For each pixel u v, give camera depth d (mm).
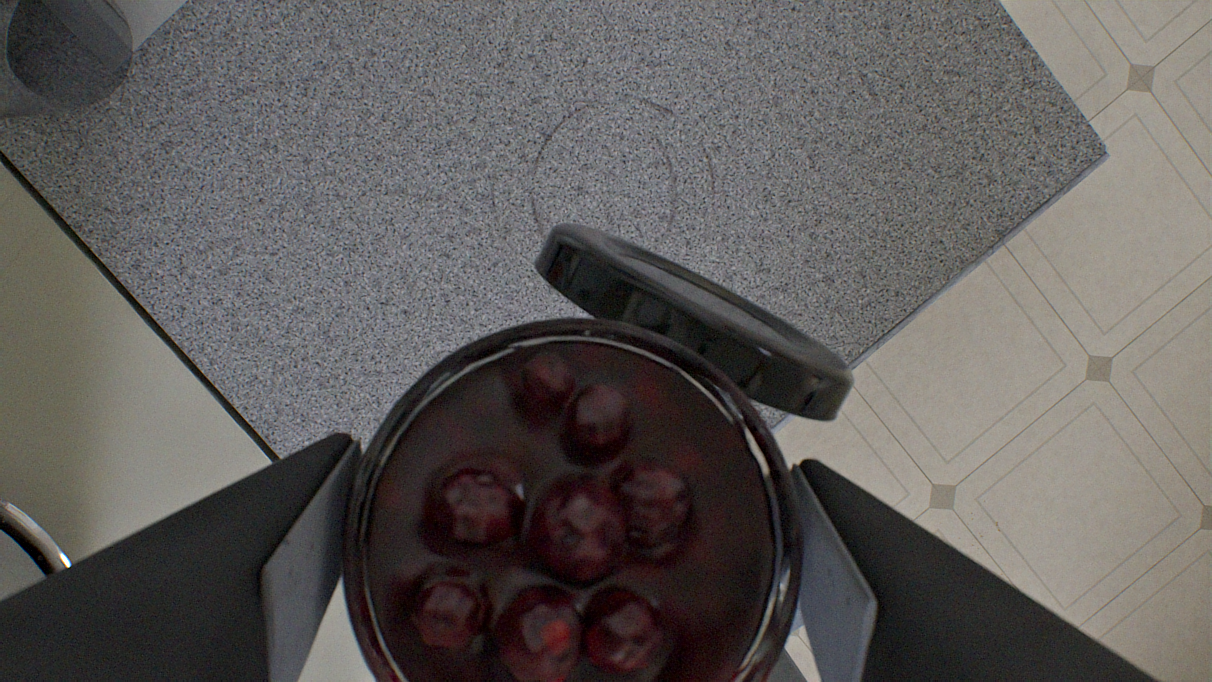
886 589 109
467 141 422
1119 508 1421
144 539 105
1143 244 1381
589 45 420
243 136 416
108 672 82
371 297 427
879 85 429
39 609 90
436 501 132
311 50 414
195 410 428
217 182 418
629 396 139
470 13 416
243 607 100
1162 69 1356
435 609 126
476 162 423
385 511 133
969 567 112
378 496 133
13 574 402
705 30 422
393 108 419
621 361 141
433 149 421
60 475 427
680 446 139
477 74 419
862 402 1383
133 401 426
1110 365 1398
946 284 440
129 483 429
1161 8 1347
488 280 429
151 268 420
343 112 418
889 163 433
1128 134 1363
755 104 427
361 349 429
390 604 130
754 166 430
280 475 125
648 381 141
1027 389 1395
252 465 432
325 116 417
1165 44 1353
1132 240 1380
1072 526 1420
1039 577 1426
